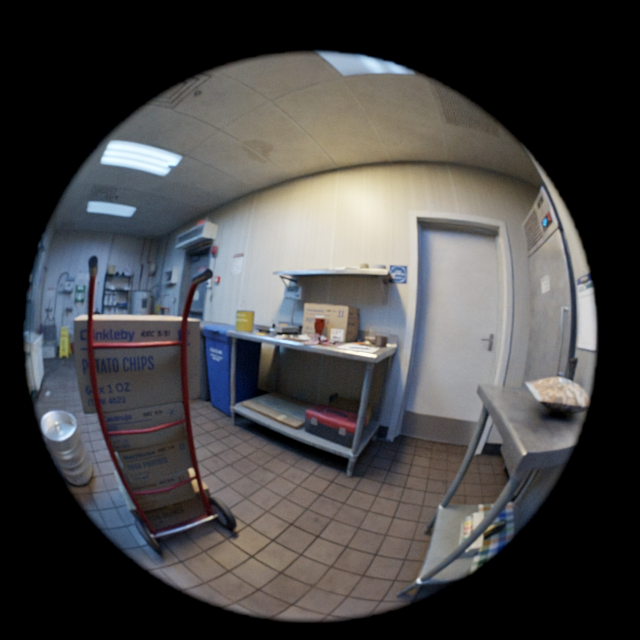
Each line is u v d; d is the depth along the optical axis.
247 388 2.158
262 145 1.587
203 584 0.294
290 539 0.738
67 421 0.619
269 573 0.488
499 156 0.809
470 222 1.397
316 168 2.025
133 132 0.698
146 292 3.998
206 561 0.462
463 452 1.478
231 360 1.822
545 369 0.737
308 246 2.213
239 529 0.750
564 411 0.226
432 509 0.884
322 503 1.041
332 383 2.125
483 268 1.494
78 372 0.372
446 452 1.532
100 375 0.446
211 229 2.945
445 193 1.461
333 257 2.077
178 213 3.086
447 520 0.573
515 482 0.208
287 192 2.338
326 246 2.110
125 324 0.518
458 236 1.589
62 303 2.282
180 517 0.663
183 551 0.468
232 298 2.814
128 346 0.499
